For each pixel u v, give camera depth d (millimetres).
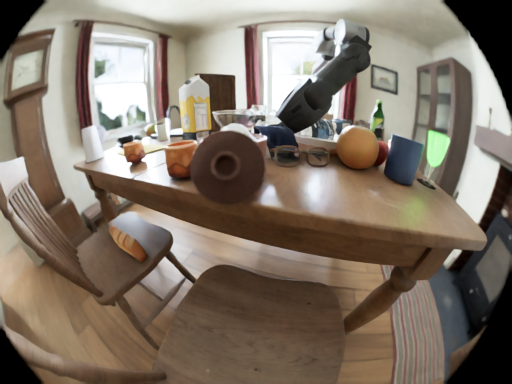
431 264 144
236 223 284
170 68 1785
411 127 1256
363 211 158
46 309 300
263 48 1568
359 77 1318
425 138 1000
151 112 1811
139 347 420
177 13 1001
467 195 399
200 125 561
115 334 434
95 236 501
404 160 210
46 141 555
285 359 204
